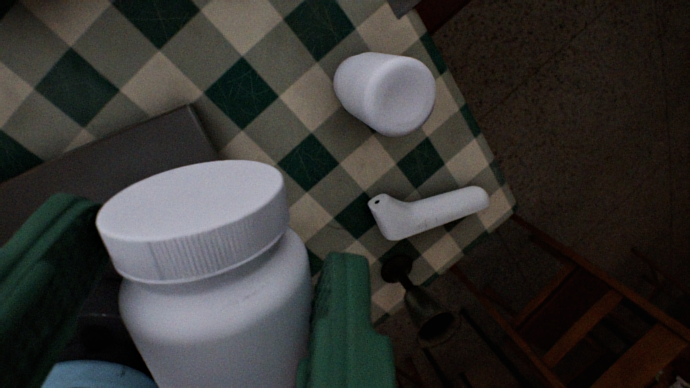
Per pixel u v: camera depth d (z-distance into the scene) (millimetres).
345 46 282
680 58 1482
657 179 1870
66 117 241
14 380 59
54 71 225
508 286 1836
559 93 1337
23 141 238
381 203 339
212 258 70
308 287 96
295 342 91
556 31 1201
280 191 84
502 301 1640
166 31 238
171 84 255
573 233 1813
